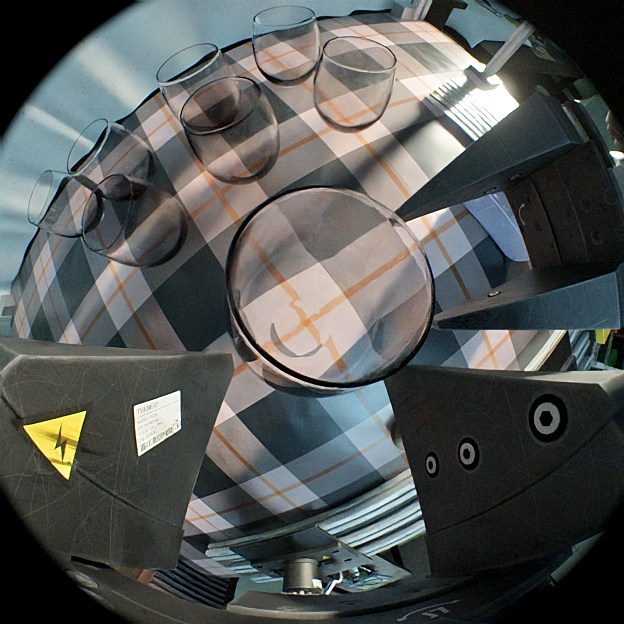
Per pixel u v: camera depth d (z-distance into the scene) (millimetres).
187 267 235
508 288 91
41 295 226
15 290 219
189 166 222
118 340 240
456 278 245
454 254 243
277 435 257
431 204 86
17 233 168
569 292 54
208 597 428
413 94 218
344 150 227
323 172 230
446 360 255
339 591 1297
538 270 91
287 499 269
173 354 53
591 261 56
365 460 265
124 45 89
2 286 190
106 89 131
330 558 236
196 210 229
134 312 237
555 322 61
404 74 213
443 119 223
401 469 269
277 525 276
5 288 200
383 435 262
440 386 58
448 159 230
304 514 273
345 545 243
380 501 241
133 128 208
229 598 482
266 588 921
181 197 226
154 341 242
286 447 259
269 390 251
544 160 51
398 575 908
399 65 211
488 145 58
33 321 229
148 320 239
